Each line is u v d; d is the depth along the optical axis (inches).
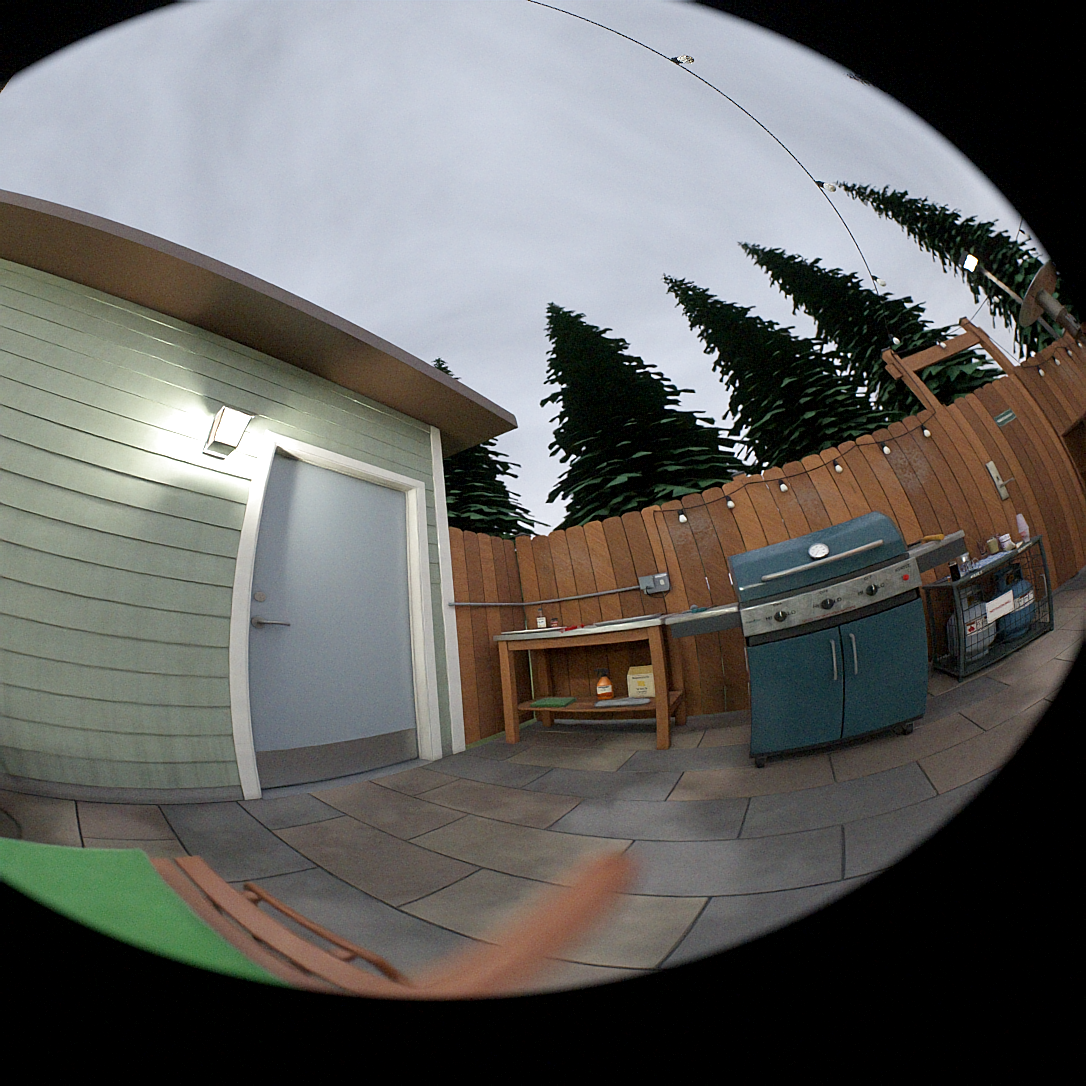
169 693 35.44
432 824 27.69
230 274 55.75
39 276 36.87
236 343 72.06
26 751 14.29
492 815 29.73
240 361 71.16
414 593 79.41
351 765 47.79
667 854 11.61
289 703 49.09
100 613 34.97
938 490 34.86
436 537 90.79
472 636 82.97
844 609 28.09
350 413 89.11
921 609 19.18
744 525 70.73
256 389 71.51
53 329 40.28
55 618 29.69
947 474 33.24
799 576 35.94
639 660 73.98
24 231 25.63
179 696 36.13
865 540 30.58
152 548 45.13
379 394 96.15
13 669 21.15
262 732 42.65
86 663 29.58
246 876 10.04
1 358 32.03
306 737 46.76
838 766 13.75
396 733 58.20
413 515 89.90
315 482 76.53
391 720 59.49
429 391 95.98
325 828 24.84
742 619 38.29
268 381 74.91
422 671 68.55
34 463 35.10
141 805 19.17
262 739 41.78
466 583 90.57
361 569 74.56
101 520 40.76
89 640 31.84
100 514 41.00
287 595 60.39
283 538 65.39
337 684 57.15
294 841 20.08
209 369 64.61
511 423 112.32
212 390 63.57
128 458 47.31
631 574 86.13
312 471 77.22
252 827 21.81
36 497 34.11
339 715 53.47
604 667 78.88
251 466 63.90
